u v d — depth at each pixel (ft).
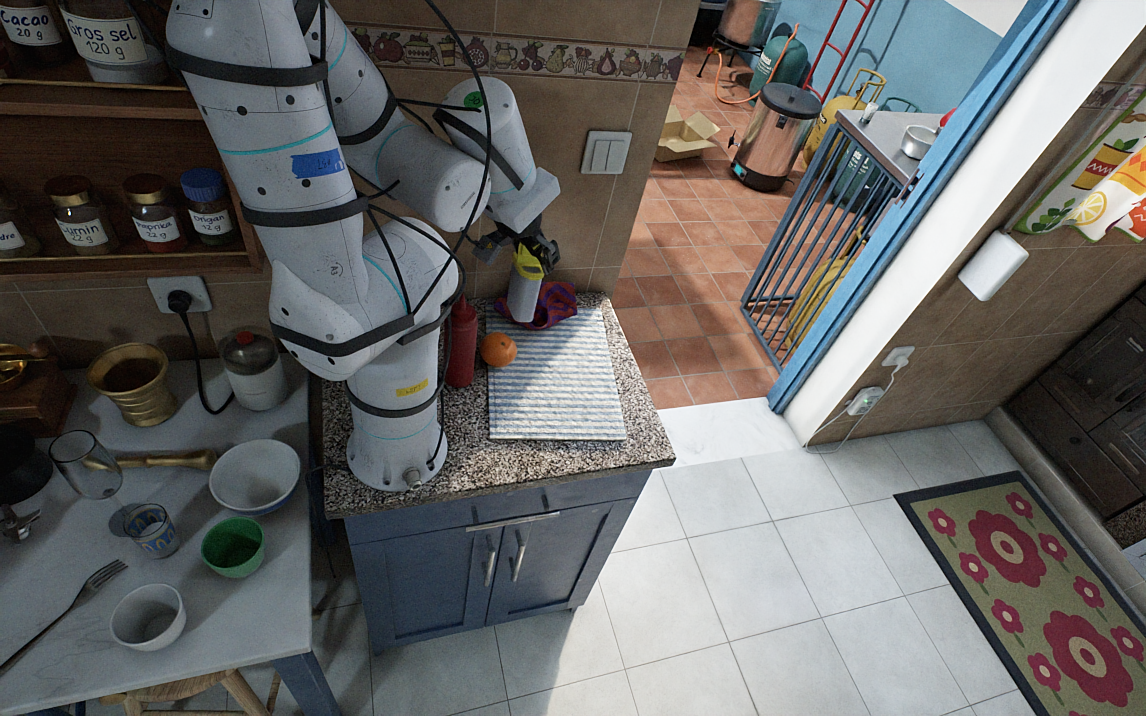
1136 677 6.424
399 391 2.664
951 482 7.739
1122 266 6.352
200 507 3.336
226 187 3.139
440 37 2.892
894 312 6.116
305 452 3.662
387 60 2.906
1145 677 6.443
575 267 4.265
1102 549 7.292
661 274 9.436
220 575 3.129
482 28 2.913
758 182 11.443
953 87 10.421
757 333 8.844
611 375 3.955
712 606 6.104
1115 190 5.182
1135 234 5.573
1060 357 7.704
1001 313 6.420
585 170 3.643
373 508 3.136
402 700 5.088
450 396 3.633
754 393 8.133
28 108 2.203
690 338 8.608
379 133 2.550
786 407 7.876
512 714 5.167
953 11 10.297
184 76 1.688
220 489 3.280
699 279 9.526
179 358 3.935
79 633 2.853
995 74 4.805
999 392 8.036
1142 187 5.016
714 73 14.982
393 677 5.187
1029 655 6.365
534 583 4.852
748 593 6.264
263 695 4.935
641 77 3.319
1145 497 6.973
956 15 10.253
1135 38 4.052
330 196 1.925
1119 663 6.494
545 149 3.497
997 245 5.220
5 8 2.190
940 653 6.216
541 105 3.288
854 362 6.691
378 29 2.795
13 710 2.636
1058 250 5.784
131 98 2.323
